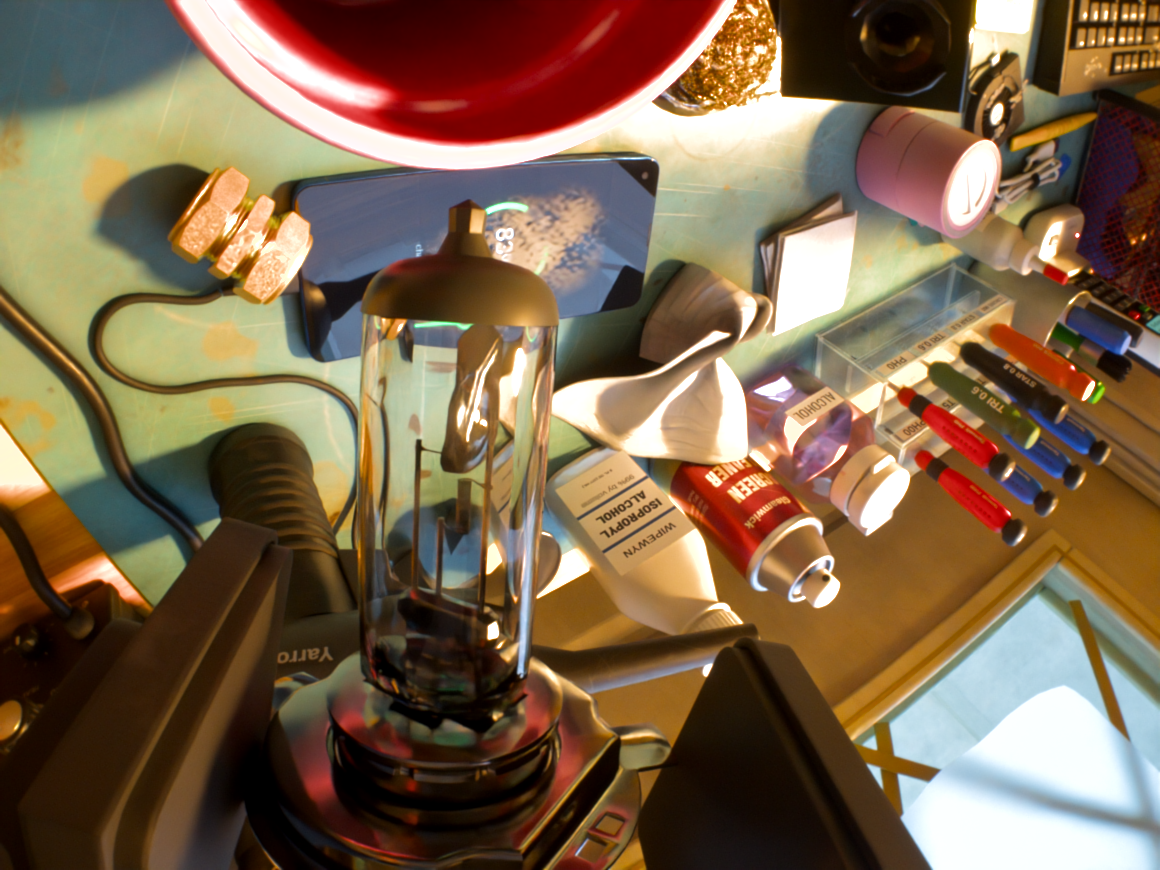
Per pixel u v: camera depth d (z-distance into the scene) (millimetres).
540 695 70
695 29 150
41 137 185
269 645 62
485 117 163
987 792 494
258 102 115
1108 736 503
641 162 299
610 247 318
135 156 206
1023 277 475
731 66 232
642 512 364
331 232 252
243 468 268
